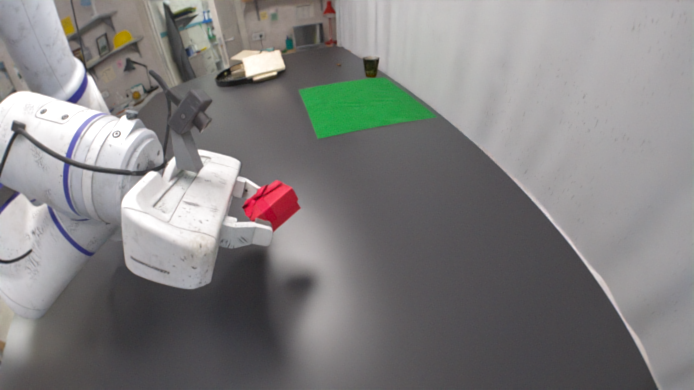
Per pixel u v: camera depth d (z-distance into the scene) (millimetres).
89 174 112
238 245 176
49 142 89
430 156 442
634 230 161
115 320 221
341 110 599
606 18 134
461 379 184
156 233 106
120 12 1241
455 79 484
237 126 584
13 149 67
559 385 149
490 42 347
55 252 137
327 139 500
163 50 1720
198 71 2584
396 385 190
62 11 863
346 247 309
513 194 358
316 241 318
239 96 760
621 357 134
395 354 212
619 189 180
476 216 331
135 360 190
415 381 190
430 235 314
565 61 221
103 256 297
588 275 229
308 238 322
